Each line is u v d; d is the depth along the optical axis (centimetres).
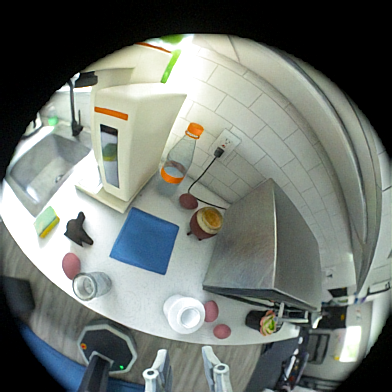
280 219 26.2
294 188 39.4
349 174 13.3
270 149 31.4
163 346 93.8
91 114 14.8
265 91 15.8
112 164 20.6
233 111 24.8
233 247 34.8
